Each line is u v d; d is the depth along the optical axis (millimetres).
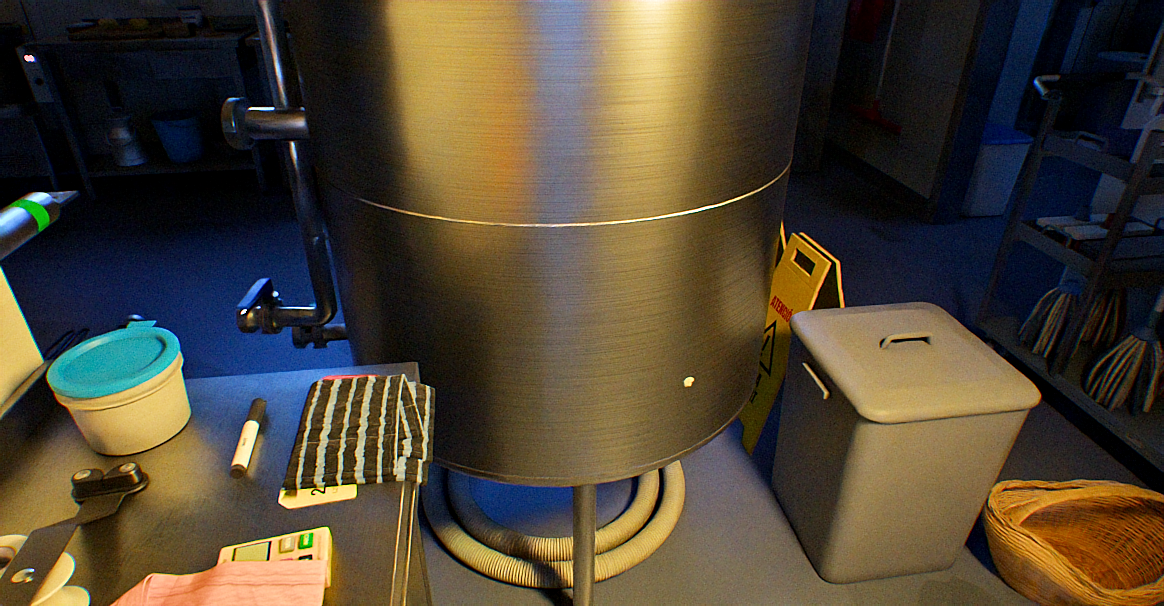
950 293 2939
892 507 1516
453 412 1245
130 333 860
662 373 1213
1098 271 1947
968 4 3218
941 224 3609
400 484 773
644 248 1074
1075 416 2201
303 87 1175
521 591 1630
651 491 1840
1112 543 1693
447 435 1280
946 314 1682
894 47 3815
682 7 914
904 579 1654
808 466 1662
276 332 1671
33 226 786
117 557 682
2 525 719
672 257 1102
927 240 3433
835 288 1888
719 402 1353
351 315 1345
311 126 1201
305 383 944
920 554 1625
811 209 3804
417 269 1121
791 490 1780
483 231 1043
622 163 995
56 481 776
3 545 672
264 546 668
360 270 1221
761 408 2018
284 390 929
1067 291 2160
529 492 1917
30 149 3807
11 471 790
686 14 921
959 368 1466
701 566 1693
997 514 1582
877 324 1629
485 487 1934
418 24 918
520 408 1200
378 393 896
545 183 996
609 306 1108
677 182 1040
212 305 2856
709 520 1824
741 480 1955
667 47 932
